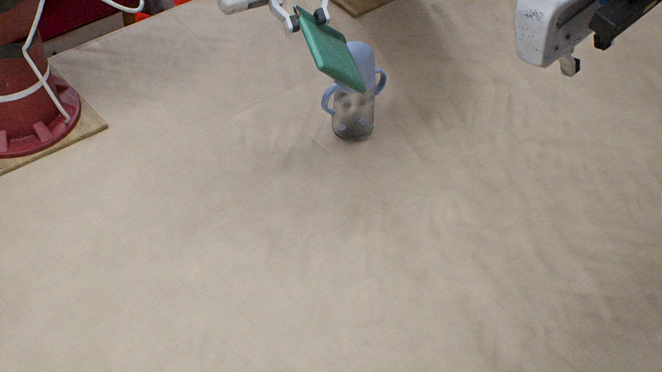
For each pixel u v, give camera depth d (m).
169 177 1.524
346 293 1.358
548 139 1.582
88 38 2.935
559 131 1.596
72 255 1.410
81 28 2.899
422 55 1.742
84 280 1.377
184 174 1.528
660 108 1.636
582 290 1.360
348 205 1.479
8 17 1.385
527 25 1.086
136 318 1.329
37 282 1.375
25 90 1.515
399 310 1.336
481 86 1.679
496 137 1.586
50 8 2.782
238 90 1.675
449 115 1.626
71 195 1.497
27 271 1.389
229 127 1.607
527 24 1.085
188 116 1.627
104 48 1.761
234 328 1.316
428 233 1.437
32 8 1.406
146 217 1.463
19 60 1.469
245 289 1.364
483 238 1.430
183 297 1.354
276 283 1.371
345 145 1.574
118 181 1.518
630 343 1.296
